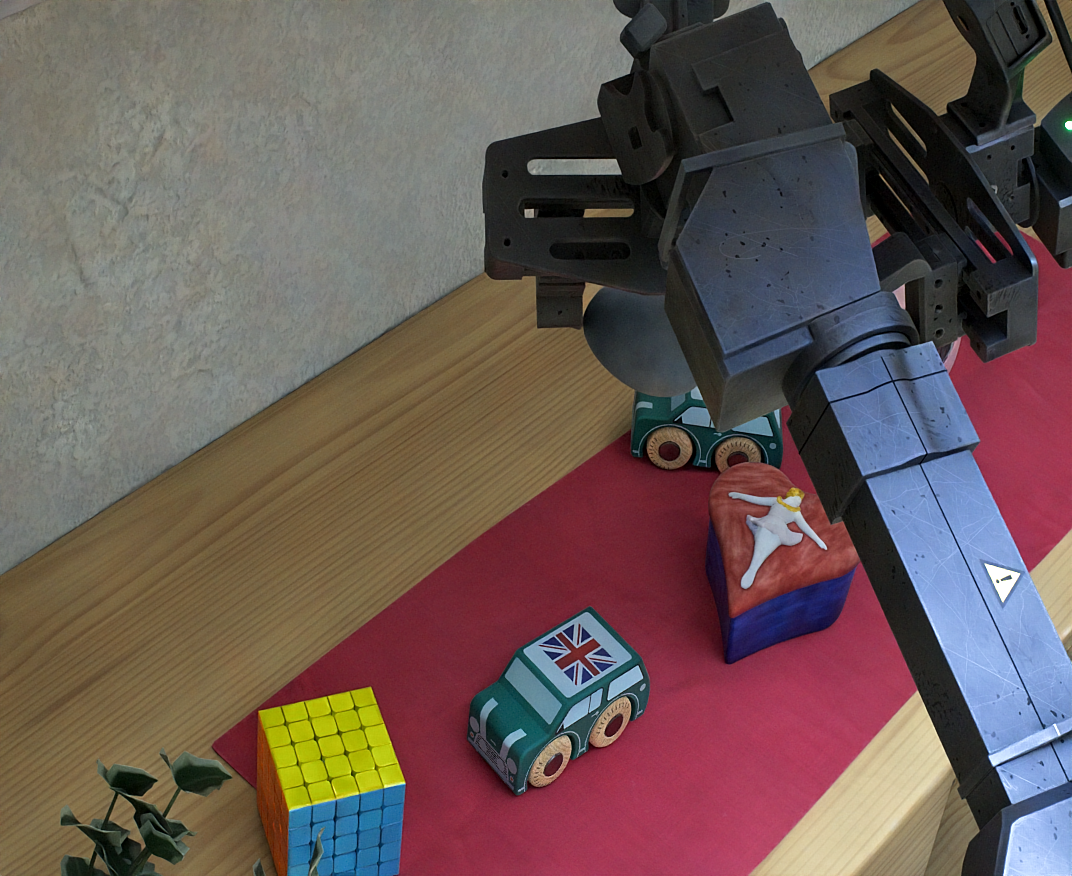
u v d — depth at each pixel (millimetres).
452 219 1338
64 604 1114
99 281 1091
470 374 1305
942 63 1686
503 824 1036
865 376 600
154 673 1085
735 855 1040
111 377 1133
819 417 599
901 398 597
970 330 832
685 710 1110
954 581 577
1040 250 1492
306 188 1200
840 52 1678
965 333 843
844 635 1168
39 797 1014
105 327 1111
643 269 753
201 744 1053
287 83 1144
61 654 1087
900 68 1670
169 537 1163
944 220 840
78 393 1117
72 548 1146
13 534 1125
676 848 1039
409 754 1064
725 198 620
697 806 1061
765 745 1098
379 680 1100
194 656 1097
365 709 997
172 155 1093
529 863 1020
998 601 578
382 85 1215
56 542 1149
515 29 1300
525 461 1249
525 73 1331
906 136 894
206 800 1026
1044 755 557
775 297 606
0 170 997
